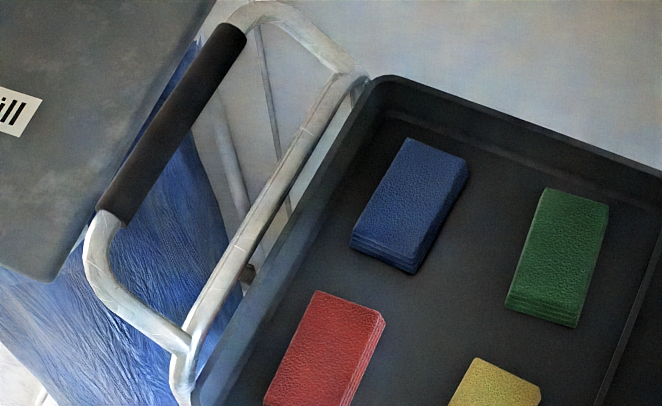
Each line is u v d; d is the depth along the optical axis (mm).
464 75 1126
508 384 879
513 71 1083
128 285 1170
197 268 1344
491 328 938
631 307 937
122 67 1000
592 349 920
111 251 1088
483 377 884
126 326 1216
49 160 953
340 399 885
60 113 979
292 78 1278
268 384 928
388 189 983
